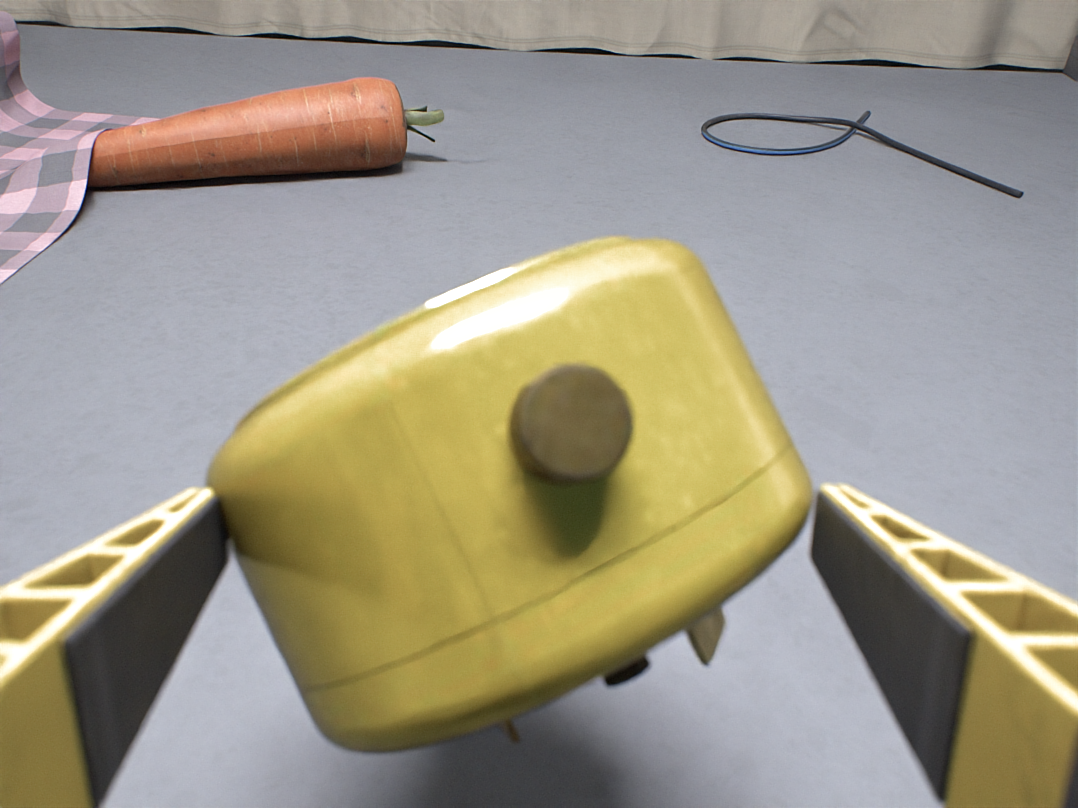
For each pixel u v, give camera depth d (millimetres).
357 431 123
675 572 124
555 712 266
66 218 541
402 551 123
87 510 333
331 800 241
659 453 127
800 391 413
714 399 135
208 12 950
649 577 123
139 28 1021
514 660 121
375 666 128
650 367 130
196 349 429
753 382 148
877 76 885
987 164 678
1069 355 446
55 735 96
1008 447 381
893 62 964
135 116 719
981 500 352
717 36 917
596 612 121
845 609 133
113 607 107
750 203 603
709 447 131
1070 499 354
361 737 135
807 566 319
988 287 507
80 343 431
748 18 919
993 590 107
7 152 636
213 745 254
